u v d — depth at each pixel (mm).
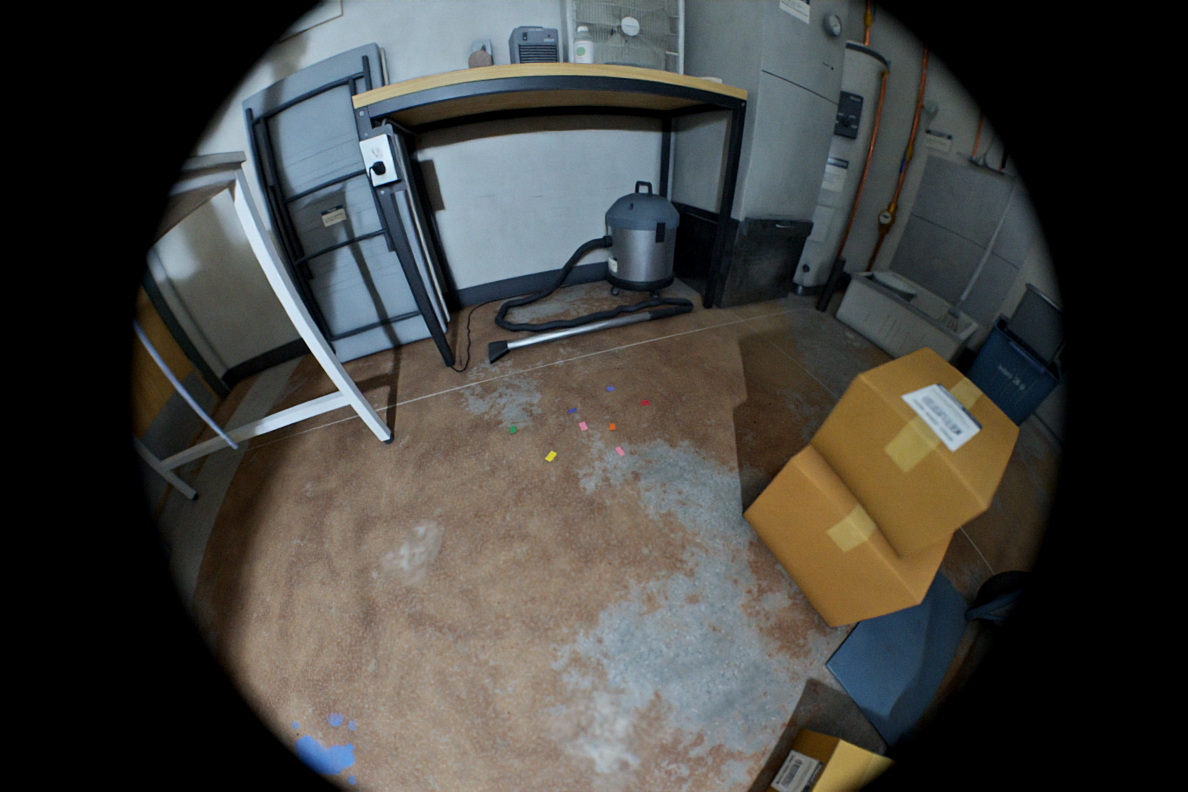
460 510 610
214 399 867
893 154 945
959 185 686
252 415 847
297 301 436
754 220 991
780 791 174
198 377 770
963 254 802
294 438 760
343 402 611
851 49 611
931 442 231
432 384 949
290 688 258
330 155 656
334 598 427
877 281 1028
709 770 244
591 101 878
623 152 1168
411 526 574
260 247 330
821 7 432
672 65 851
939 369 328
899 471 275
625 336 1125
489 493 644
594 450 731
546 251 1382
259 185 573
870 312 1051
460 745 273
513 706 334
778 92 678
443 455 725
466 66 732
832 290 1195
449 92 495
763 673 350
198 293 699
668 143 1159
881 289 965
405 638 398
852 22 663
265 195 594
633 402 854
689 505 609
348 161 697
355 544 526
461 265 1274
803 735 244
